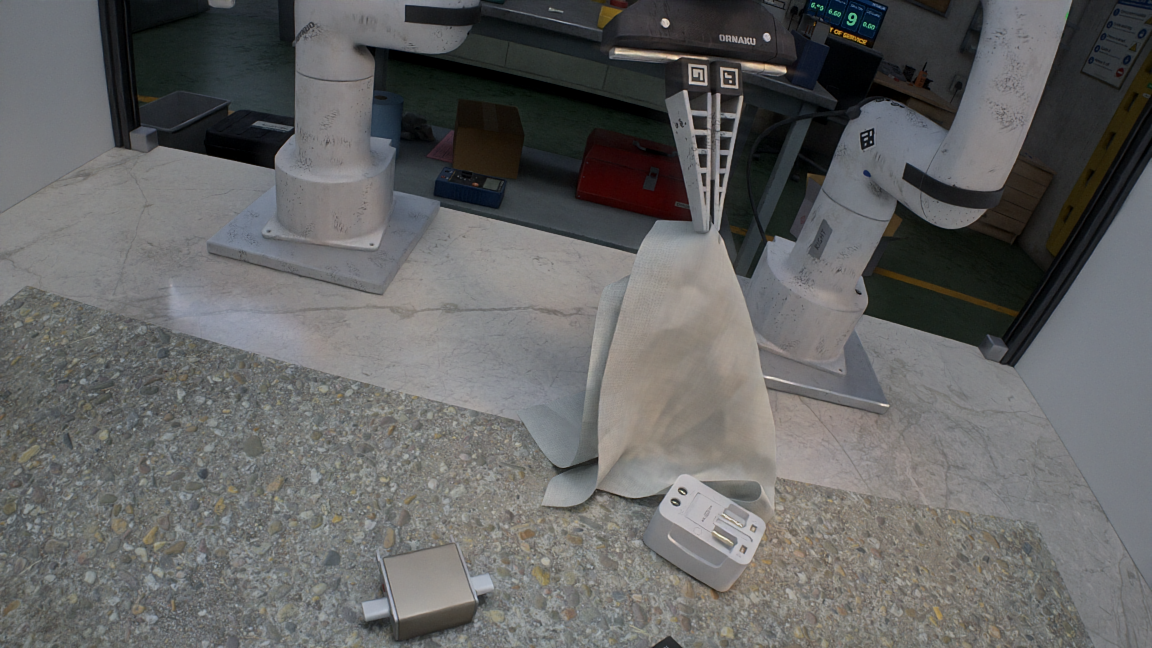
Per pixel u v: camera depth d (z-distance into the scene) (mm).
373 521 394
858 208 558
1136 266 592
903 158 487
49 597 283
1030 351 762
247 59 3285
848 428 592
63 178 633
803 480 519
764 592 415
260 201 660
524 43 1499
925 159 465
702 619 389
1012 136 407
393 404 484
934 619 418
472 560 389
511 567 392
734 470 483
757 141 680
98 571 307
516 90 3740
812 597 419
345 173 594
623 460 486
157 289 522
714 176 382
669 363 428
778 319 632
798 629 394
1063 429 666
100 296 494
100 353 441
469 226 745
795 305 613
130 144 719
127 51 657
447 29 521
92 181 642
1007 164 426
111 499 347
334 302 570
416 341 553
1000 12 355
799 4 3664
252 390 457
